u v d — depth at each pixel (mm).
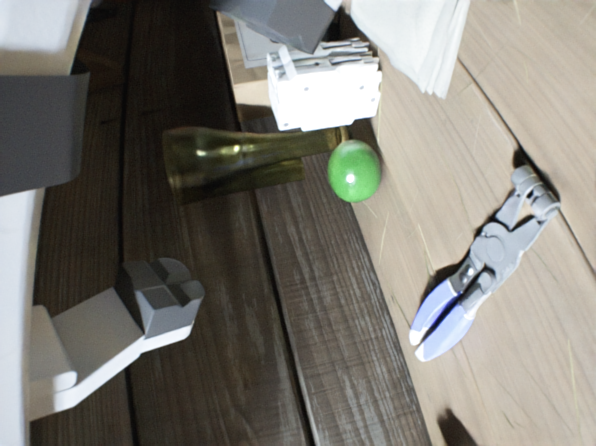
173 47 651
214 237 466
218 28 715
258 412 374
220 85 598
